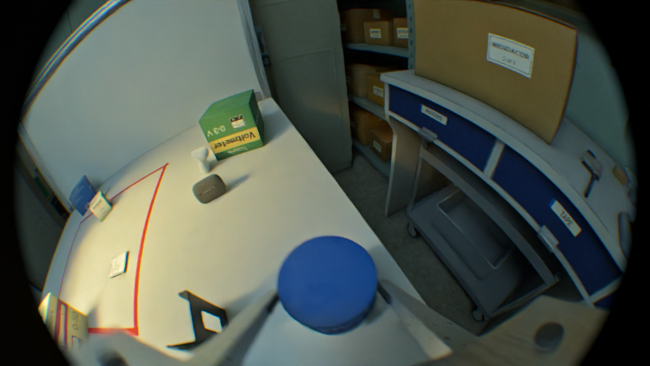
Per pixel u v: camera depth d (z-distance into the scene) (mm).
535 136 249
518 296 505
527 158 239
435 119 472
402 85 511
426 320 63
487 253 686
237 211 331
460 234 682
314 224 292
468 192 516
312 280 124
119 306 180
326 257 135
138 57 428
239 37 598
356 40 960
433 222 848
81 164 460
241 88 738
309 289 119
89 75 301
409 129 758
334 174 1460
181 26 455
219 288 227
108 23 230
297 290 120
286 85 918
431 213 917
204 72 623
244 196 356
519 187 286
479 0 209
